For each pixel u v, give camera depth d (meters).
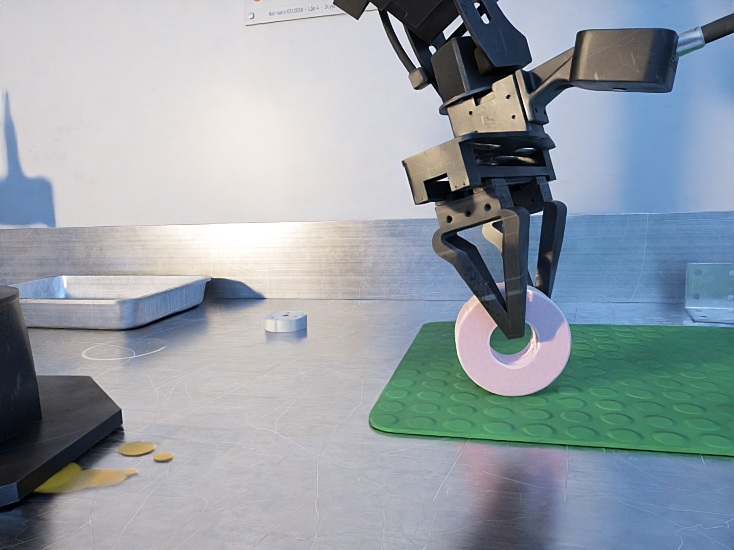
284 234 0.706
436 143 0.730
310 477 0.258
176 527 0.222
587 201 0.697
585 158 0.689
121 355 0.478
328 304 0.671
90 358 0.471
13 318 0.297
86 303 0.559
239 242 0.723
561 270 0.631
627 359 0.407
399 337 0.504
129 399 0.369
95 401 0.338
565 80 0.295
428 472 0.258
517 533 0.210
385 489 0.245
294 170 0.783
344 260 0.692
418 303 0.657
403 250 0.672
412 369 0.402
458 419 0.311
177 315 0.638
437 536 0.210
